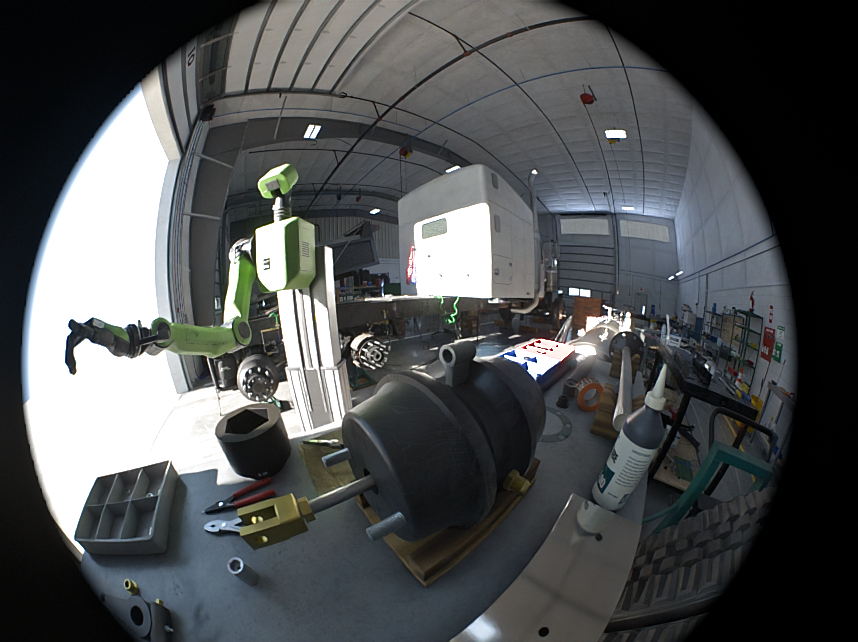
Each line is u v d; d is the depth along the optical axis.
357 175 8.327
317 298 0.810
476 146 5.976
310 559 0.230
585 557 0.156
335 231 13.404
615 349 0.775
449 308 3.829
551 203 9.364
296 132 3.495
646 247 6.505
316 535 0.274
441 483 0.171
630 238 7.162
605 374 0.815
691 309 3.854
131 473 0.205
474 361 0.269
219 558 0.178
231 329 0.492
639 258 7.126
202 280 3.571
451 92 2.974
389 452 0.174
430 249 3.914
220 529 0.226
